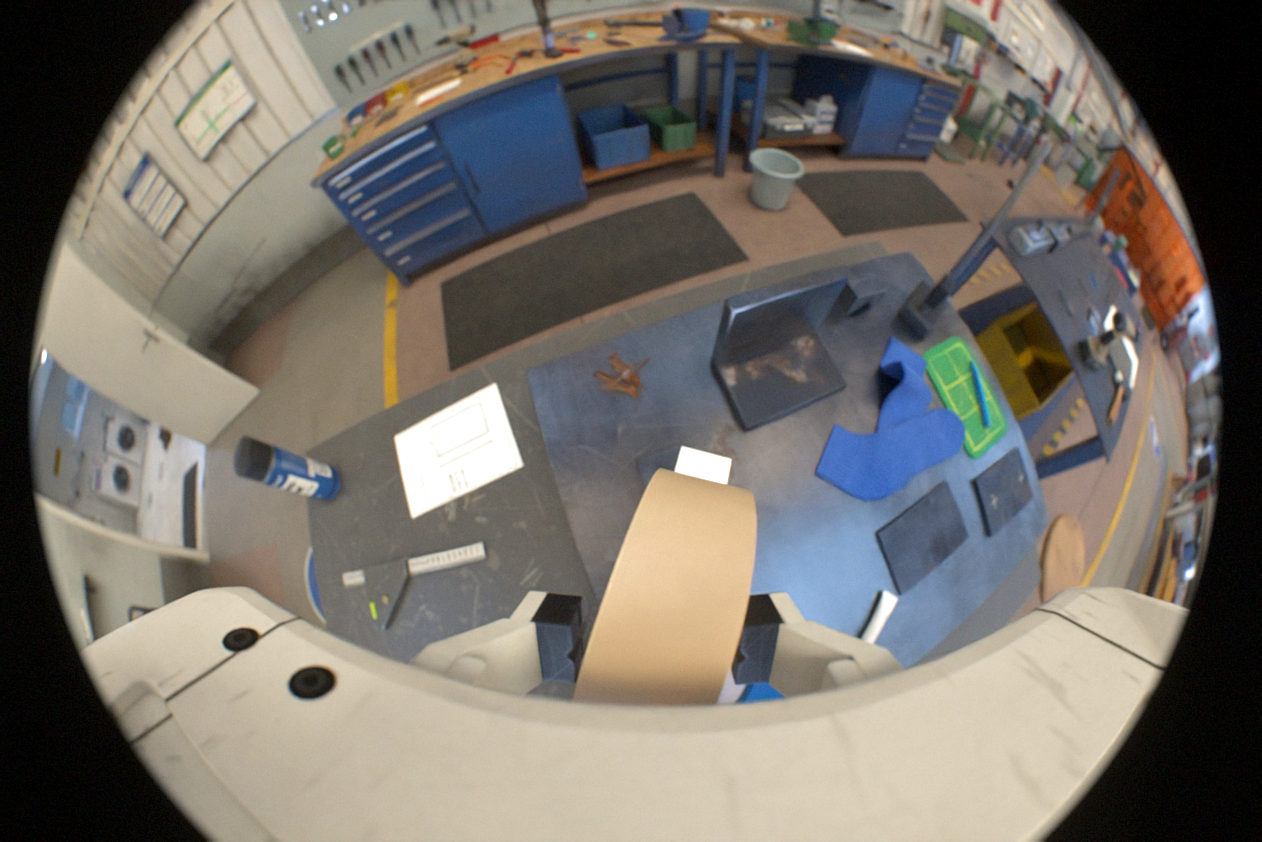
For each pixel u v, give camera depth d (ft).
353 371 5.287
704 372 1.439
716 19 4.009
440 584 1.501
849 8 3.506
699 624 0.200
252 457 1.102
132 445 5.439
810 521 1.197
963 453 1.185
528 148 4.338
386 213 4.268
